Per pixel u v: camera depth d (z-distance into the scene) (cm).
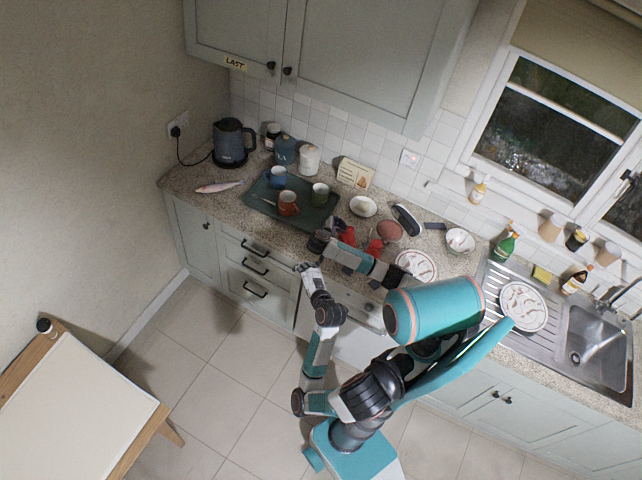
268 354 229.3
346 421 94.5
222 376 216.8
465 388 179.7
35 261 129.9
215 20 138.1
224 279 222.2
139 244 191.3
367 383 89.3
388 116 133.0
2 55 84.4
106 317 189.3
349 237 167.1
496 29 121.1
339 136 188.9
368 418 87.8
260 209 174.9
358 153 190.6
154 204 188.7
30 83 97.4
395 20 108.6
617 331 163.1
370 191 195.4
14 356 134.8
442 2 98.1
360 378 90.6
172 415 198.2
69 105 115.4
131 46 127.4
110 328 196.6
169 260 226.6
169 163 184.9
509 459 202.4
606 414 135.9
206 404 205.3
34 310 138.2
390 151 180.5
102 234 161.4
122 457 119.4
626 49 105.1
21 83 94.5
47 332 135.0
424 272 167.7
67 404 125.1
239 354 226.8
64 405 124.6
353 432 153.1
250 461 189.5
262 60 142.1
